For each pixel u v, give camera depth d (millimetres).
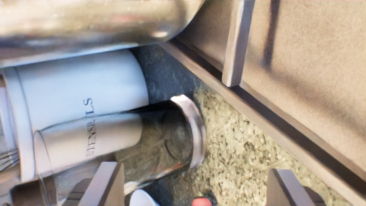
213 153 383
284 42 291
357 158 255
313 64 272
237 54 277
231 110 347
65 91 431
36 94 415
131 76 475
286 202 105
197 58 326
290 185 112
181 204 459
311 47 271
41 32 231
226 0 339
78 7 228
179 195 460
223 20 348
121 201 126
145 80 485
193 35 392
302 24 274
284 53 293
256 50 318
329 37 257
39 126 412
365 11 233
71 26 239
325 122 272
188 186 437
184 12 282
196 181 420
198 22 381
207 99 376
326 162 226
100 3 234
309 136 281
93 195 102
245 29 271
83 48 273
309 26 269
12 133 503
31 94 413
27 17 216
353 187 210
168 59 427
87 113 440
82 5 228
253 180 337
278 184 114
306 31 272
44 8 216
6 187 612
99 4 234
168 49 351
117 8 244
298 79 286
